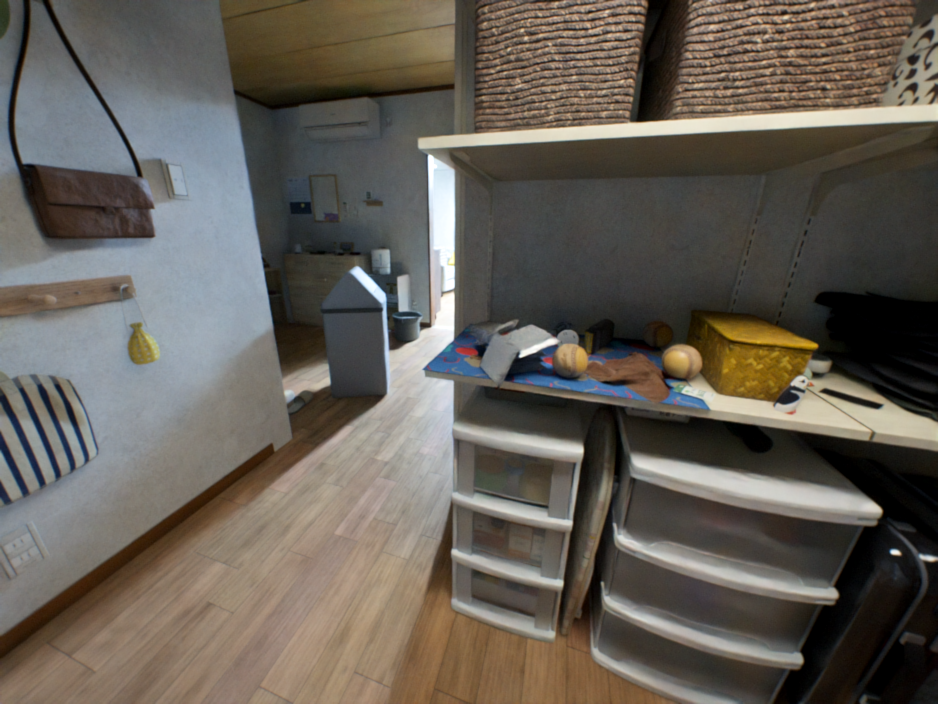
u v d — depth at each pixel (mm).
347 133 3280
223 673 816
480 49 569
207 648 865
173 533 1193
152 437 1123
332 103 3181
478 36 565
